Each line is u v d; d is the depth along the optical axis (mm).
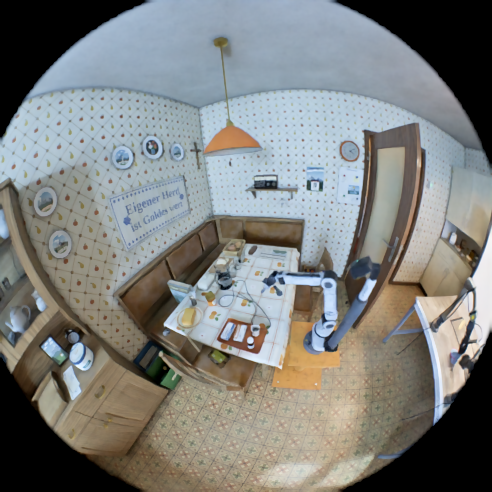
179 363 669
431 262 1118
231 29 237
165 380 877
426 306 571
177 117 1203
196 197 1806
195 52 418
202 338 767
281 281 679
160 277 1317
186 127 1372
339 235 1712
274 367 1134
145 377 767
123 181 892
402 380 526
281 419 684
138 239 1114
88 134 495
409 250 1326
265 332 771
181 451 392
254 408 807
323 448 332
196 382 466
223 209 2134
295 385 933
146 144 979
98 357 459
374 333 1141
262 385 992
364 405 543
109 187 792
